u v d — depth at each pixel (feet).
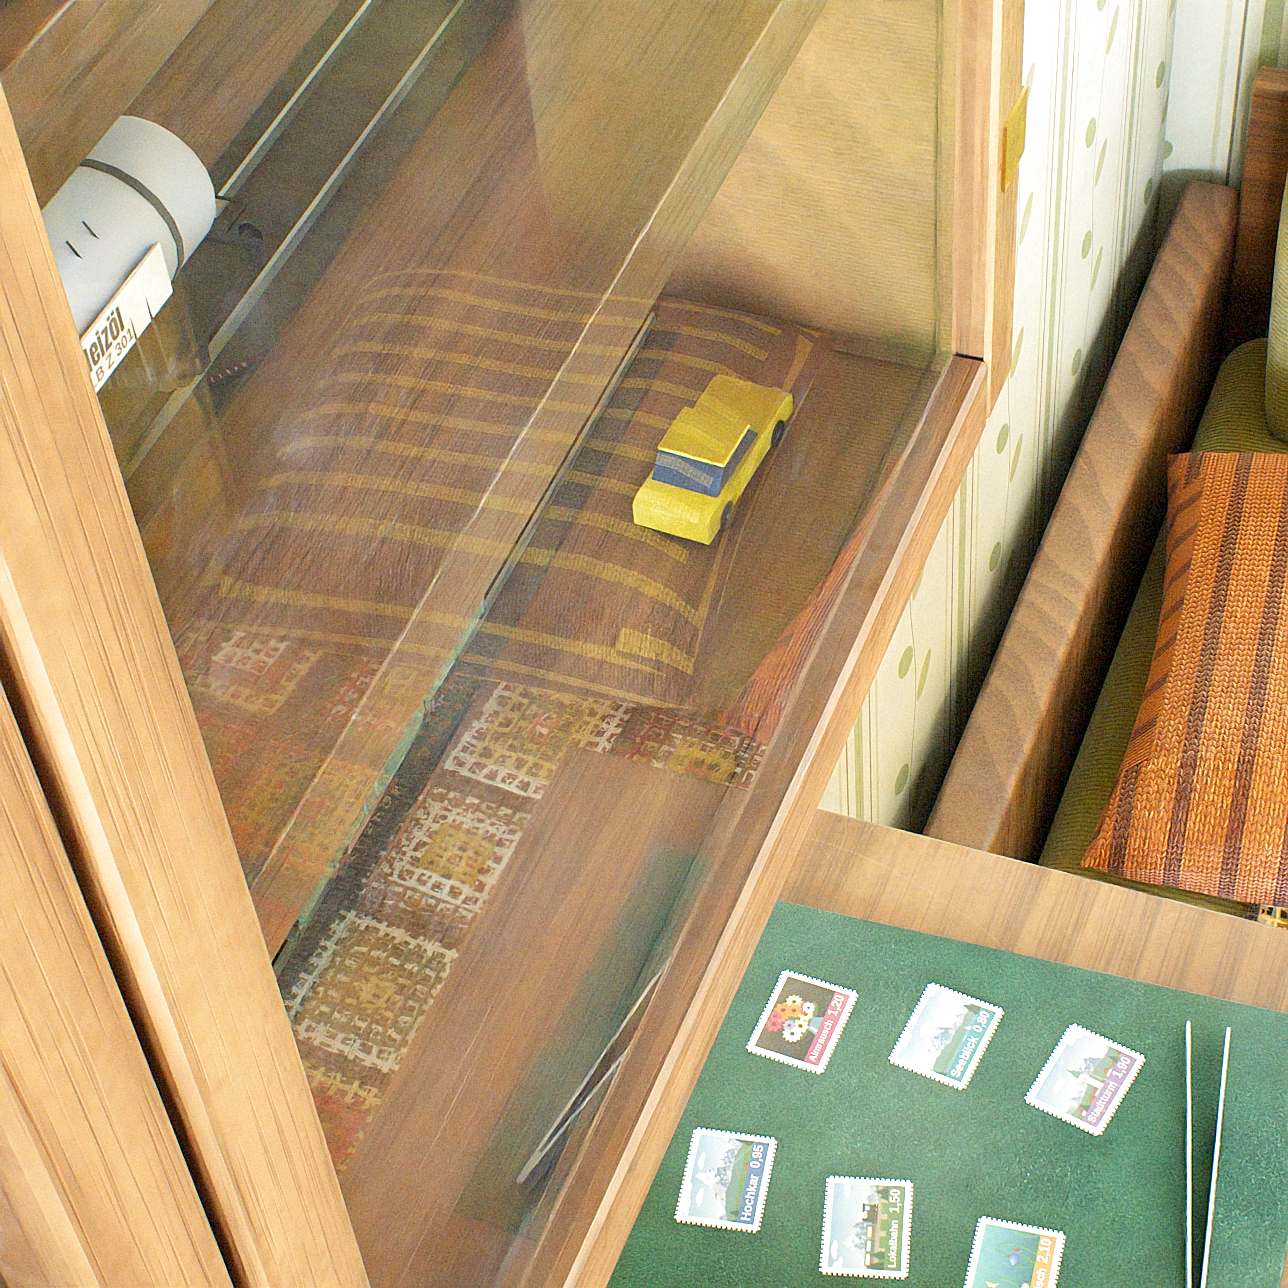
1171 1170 2.633
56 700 0.858
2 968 0.865
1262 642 4.865
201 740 0.962
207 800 0.978
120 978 0.973
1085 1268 2.568
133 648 0.898
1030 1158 2.652
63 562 0.842
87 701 0.877
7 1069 0.884
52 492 0.826
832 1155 2.667
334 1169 1.184
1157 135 5.790
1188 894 4.918
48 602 0.839
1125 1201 2.614
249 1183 1.097
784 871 1.859
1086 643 5.180
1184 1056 2.720
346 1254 1.222
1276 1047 2.720
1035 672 4.950
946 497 2.080
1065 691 5.067
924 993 2.788
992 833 4.712
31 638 0.835
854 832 2.944
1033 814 5.046
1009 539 5.244
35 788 0.858
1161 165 5.934
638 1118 1.668
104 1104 0.957
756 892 1.797
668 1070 1.694
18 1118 0.901
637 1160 1.667
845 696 1.911
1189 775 4.732
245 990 1.049
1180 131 5.867
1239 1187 2.616
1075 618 5.039
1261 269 5.894
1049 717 4.955
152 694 0.919
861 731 4.388
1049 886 2.879
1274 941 2.815
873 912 2.870
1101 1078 2.707
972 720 4.887
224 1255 1.124
